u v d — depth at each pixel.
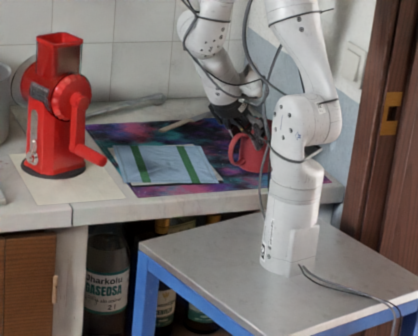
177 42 2.678
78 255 2.192
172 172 2.304
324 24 2.378
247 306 1.865
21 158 2.302
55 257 2.151
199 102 2.730
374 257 2.080
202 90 2.759
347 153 2.324
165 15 2.637
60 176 2.224
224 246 2.061
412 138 2.237
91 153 2.164
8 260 2.113
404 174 2.252
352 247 2.110
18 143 2.377
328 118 1.878
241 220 2.171
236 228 2.136
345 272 2.013
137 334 2.106
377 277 2.007
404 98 2.184
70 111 2.177
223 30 2.052
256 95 2.166
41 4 2.509
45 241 2.127
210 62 2.121
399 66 2.152
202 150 2.432
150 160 2.352
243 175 2.334
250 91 2.166
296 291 1.929
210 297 1.891
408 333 2.027
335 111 1.887
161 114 2.626
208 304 1.902
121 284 2.392
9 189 2.159
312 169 1.912
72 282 2.212
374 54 2.170
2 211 2.068
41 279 2.158
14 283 2.139
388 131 2.206
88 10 2.558
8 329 2.176
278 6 1.887
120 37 2.616
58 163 2.228
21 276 2.138
